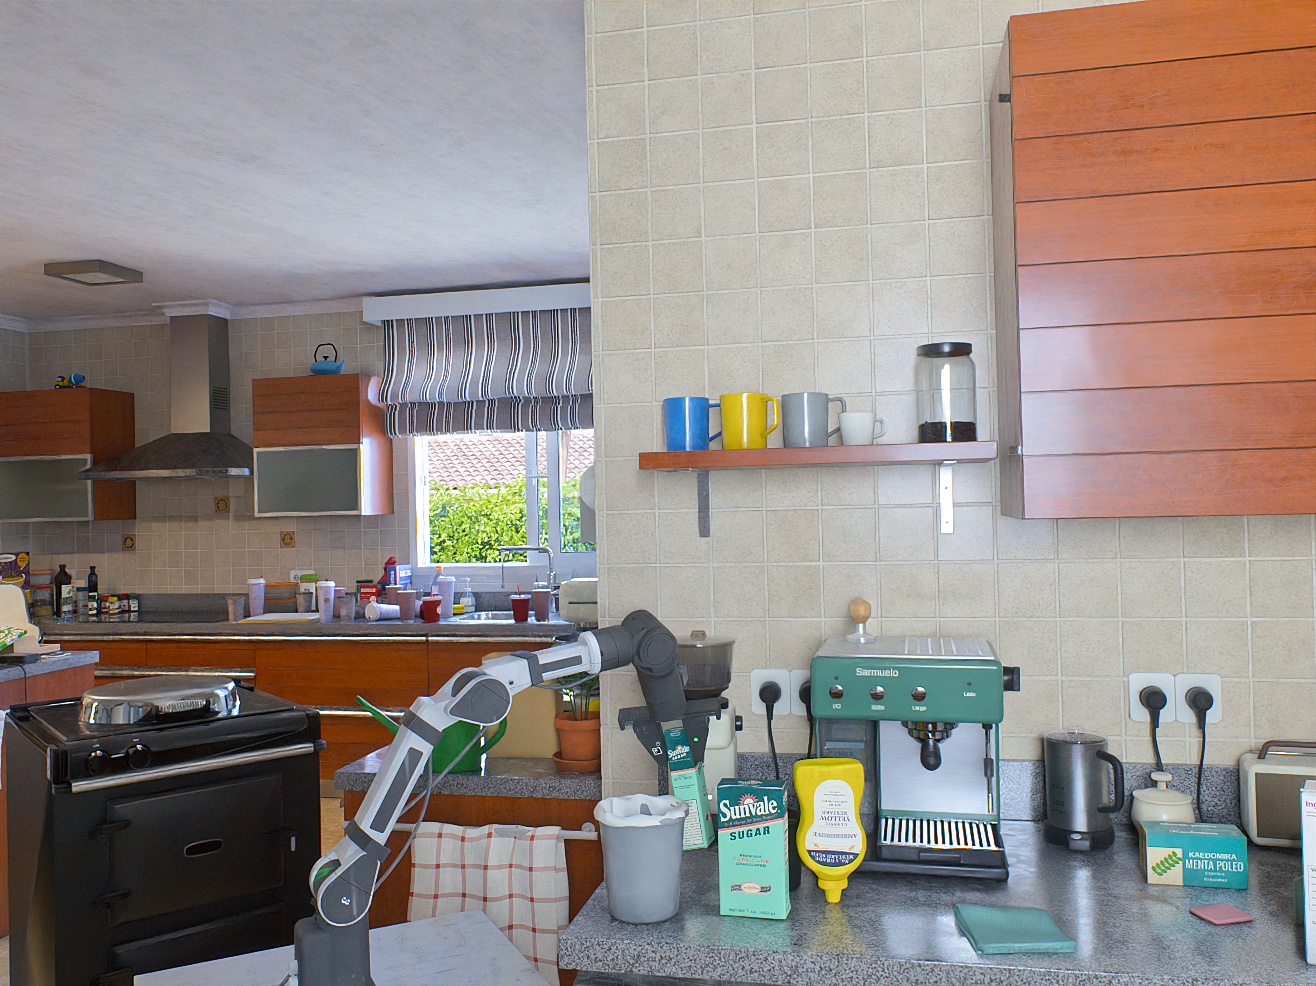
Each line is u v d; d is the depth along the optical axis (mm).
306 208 4099
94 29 2540
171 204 4003
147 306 5979
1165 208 1502
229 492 6062
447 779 2260
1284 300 1469
